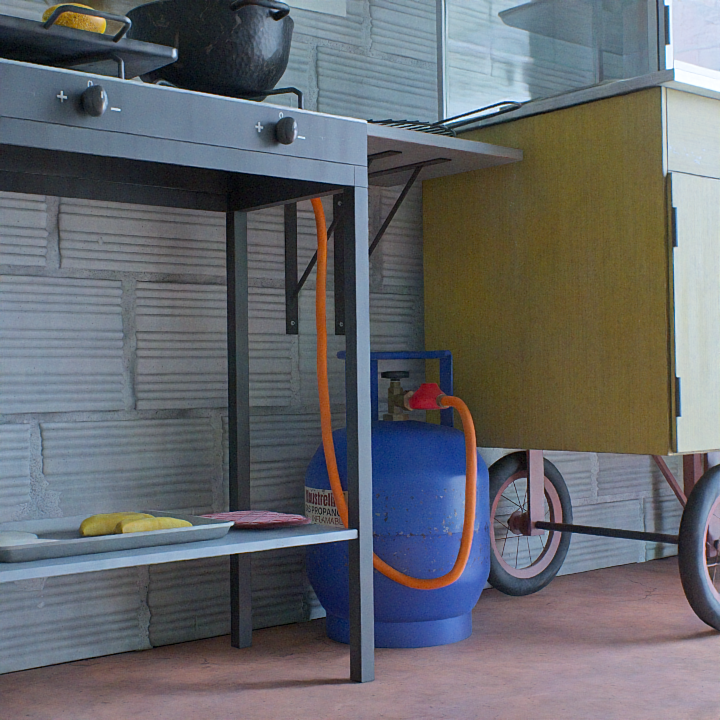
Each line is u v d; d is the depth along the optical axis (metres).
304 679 1.689
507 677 1.683
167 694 1.621
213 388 1.995
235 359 1.897
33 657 1.778
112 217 1.881
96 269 1.865
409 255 2.289
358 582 1.666
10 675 1.740
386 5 2.266
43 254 1.807
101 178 1.775
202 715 1.514
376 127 1.784
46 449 1.802
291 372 2.106
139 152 1.456
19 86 1.358
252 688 1.644
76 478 1.830
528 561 2.480
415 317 2.292
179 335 1.952
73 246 1.837
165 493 1.932
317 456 1.958
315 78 2.159
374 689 1.628
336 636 1.932
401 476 1.851
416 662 1.781
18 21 1.381
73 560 1.411
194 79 1.645
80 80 1.407
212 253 1.999
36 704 1.580
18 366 1.774
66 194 1.737
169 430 1.938
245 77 1.661
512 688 1.623
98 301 1.863
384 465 1.861
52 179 1.724
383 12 2.260
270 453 2.065
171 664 1.793
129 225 1.899
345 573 1.872
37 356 1.796
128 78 1.610
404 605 1.859
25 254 1.788
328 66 2.172
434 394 1.897
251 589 1.904
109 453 1.870
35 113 1.370
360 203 1.681
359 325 1.675
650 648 1.851
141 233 1.913
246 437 1.905
